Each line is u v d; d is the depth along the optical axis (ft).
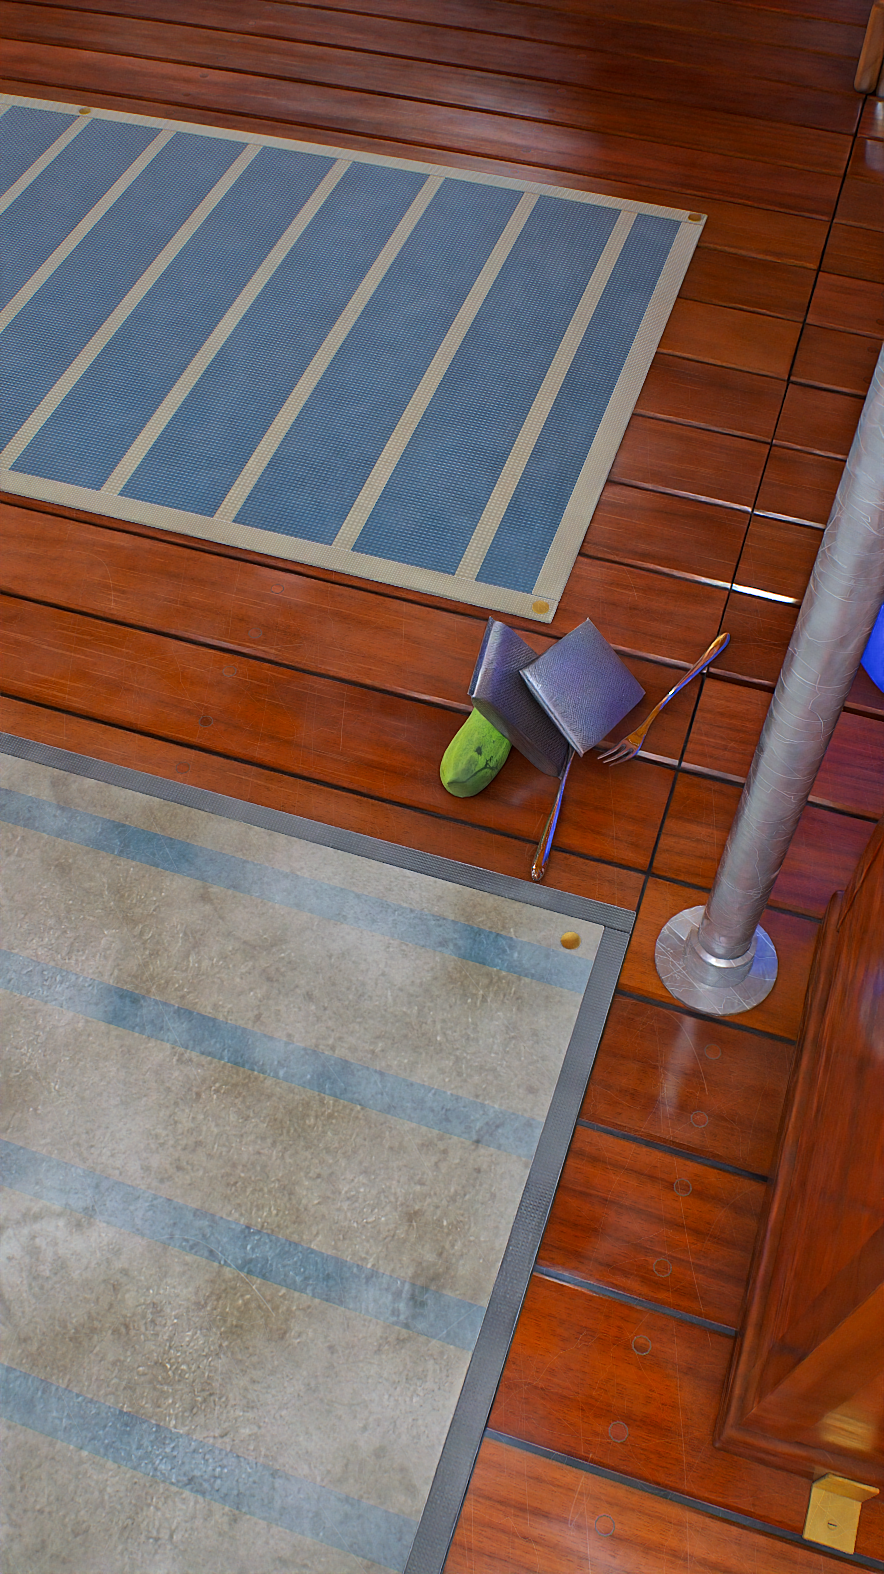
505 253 5.025
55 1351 2.757
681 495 4.285
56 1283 2.838
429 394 4.539
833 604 2.196
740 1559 2.546
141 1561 2.530
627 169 5.400
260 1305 2.815
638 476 4.323
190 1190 2.959
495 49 5.997
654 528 4.183
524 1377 2.744
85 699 3.785
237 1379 2.728
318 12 6.215
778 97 5.761
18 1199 2.944
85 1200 2.944
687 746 3.690
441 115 5.647
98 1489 2.604
